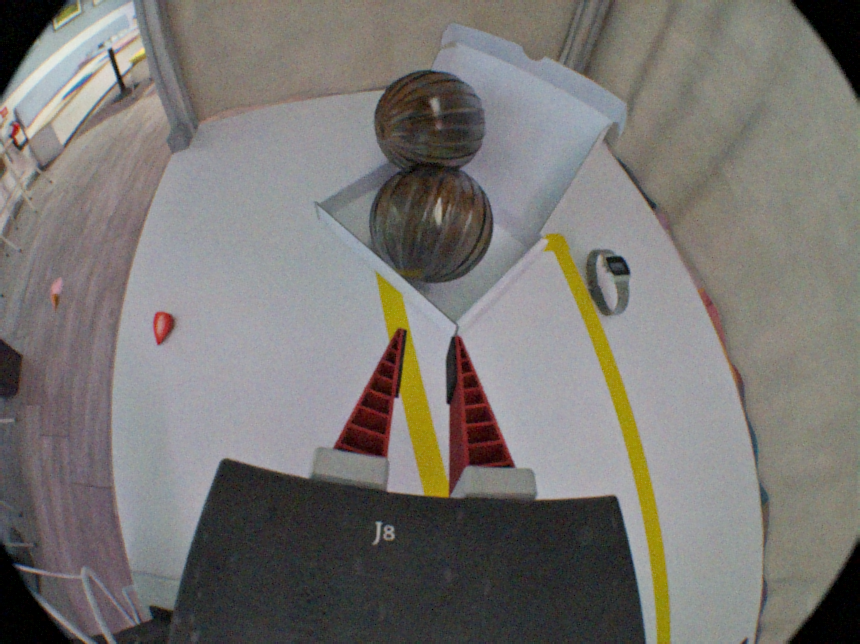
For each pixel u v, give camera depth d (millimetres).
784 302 266
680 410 331
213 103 476
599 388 336
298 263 368
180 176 423
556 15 443
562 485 289
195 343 314
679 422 324
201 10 294
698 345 373
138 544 207
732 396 344
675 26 275
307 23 399
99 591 509
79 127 1785
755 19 135
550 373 339
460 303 360
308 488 82
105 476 762
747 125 252
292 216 397
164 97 372
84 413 840
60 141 1505
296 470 275
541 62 266
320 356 325
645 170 482
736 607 197
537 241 382
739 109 259
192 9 282
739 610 193
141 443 258
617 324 372
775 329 283
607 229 440
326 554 68
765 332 301
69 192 1352
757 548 239
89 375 911
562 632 55
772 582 191
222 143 461
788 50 117
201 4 283
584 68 515
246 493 76
